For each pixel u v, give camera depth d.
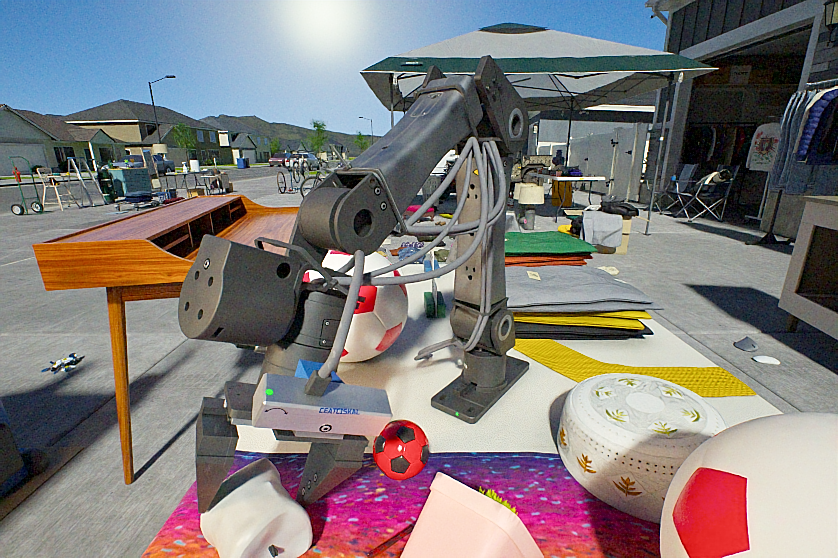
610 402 0.451
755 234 5.497
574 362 0.676
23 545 1.147
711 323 2.625
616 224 4.237
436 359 0.700
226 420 0.315
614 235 4.271
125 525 1.213
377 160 0.352
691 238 5.270
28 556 1.115
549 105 8.308
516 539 0.272
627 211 4.239
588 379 0.511
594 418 0.430
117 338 1.263
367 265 0.623
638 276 3.653
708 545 0.218
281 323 0.286
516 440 0.499
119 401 1.301
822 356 2.178
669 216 7.142
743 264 4.013
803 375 1.994
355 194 0.320
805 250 2.288
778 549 0.191
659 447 0.383
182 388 1.944
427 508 0.303
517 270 0.903
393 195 0.349
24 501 1.298
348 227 0.321
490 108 0.425
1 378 2.040
